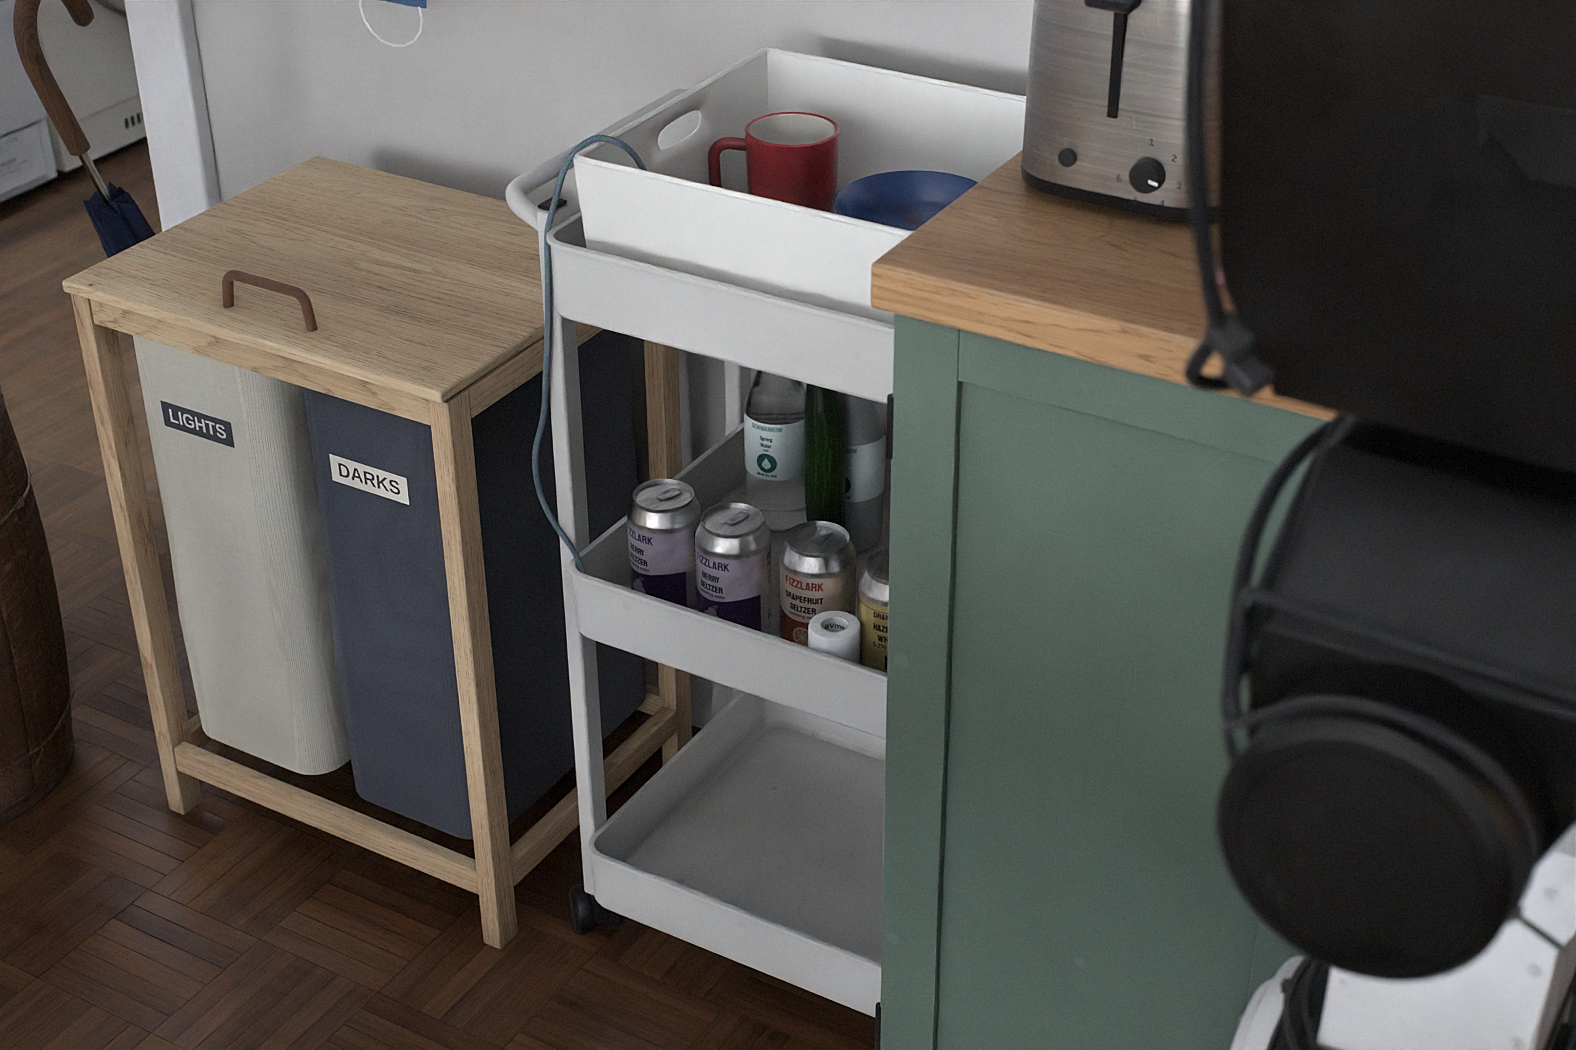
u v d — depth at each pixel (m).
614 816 2.167
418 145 2.369
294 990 2.168
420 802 2.210
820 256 1.696
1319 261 0.782
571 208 2.300
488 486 2.031
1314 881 0.832
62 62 3.832
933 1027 1.818
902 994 1.818
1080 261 1.468
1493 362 0.772
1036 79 1.519
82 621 2.724
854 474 2.055
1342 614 0.838
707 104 1.926
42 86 2.147
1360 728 0.797
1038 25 1.503
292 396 2.083
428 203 2.228
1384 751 0.792
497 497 2.048
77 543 2.881
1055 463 1.507
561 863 2.330
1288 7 0.722
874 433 2.045
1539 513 0.832
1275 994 1.186
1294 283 0.794
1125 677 1.560
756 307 1.715
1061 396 1.470
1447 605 0.833
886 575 1.854
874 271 1.469
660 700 2.416
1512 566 0.829
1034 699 1.612
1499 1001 1.065
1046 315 1.416
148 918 2.258
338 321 1.998
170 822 2.390
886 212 1.922
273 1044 2.105
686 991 2.166
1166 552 1.494
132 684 2.610
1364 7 0.708
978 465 1.541
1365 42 0.716
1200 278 0.804
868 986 2.008
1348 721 0.800
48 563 2.374
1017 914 1.720
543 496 1.961
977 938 1.755
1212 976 1.646
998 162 1.919
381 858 2.338
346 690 2.193
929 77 2.010
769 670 1.888
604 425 2.182
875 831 2.250
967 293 1.439
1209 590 1.490
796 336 1.708
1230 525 1.458
